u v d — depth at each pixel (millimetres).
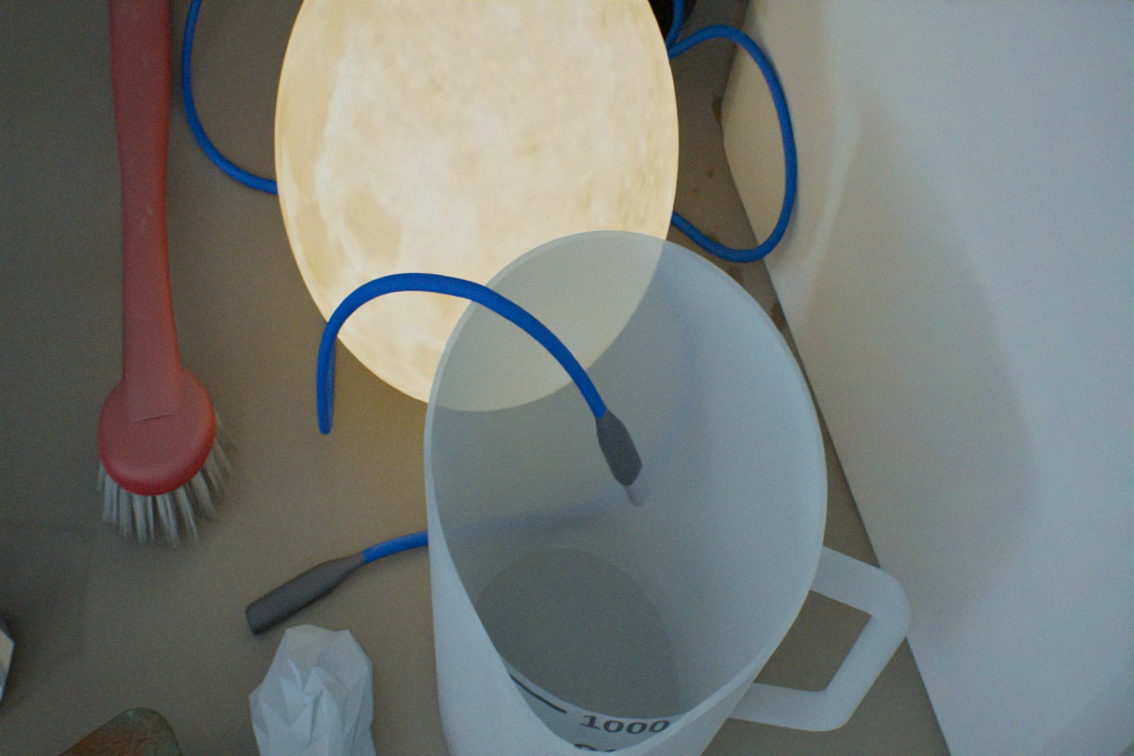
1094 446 393
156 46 571
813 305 548
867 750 510
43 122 576
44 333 537
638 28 464
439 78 430
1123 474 383
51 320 540
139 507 490
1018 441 429
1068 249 388
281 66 602
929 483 486
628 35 458
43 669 486
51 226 557
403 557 518
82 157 571
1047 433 413
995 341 431
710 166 607
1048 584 427
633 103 454
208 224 566
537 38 435
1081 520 405
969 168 427
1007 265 417
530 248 440
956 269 444
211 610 501
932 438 478
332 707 453
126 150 539
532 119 433
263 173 579
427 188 433
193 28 589
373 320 460
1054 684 435
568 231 443
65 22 597
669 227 592
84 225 559
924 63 440
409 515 525
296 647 467
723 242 593
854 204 501
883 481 519
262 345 547
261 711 464
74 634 492
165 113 556
